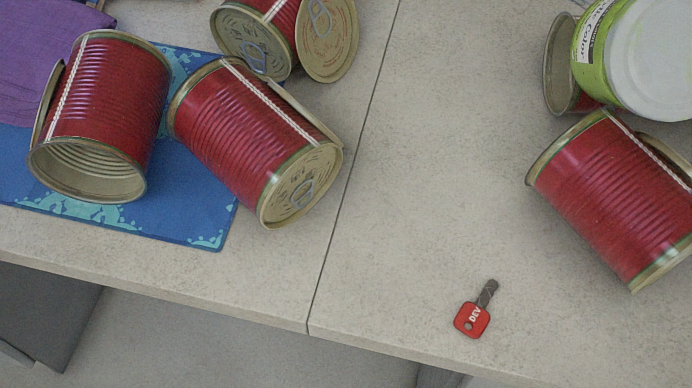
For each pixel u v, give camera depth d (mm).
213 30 574
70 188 520
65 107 476
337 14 584
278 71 577
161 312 1418
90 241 513
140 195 511
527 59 611
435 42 623
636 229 435
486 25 634
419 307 483
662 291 489
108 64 496
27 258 511
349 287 491
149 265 502
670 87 433
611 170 448
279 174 450
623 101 436
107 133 468
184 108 485
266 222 491
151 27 635
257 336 1389
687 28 424
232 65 500
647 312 480
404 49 618
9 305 1116
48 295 1230
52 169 512
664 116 438
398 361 1359
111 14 644
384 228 518
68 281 1291
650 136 474
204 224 519
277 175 450
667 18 421
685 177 465
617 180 445
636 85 433
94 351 1374
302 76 601
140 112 497
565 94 584
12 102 575
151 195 533
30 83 580
